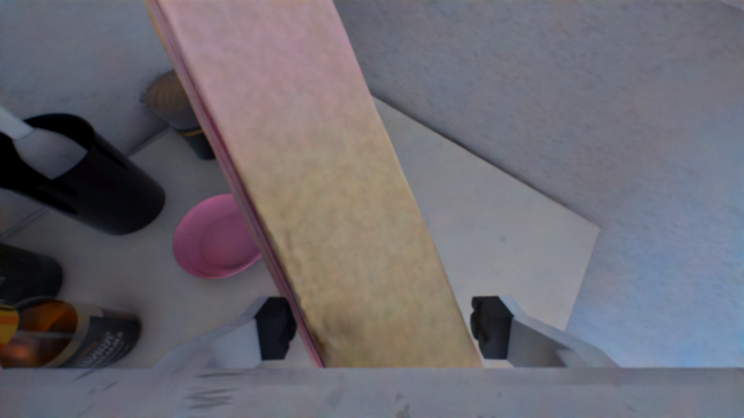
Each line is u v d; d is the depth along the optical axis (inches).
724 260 10.72
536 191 12.87
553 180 12.68
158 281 9.75
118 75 10.50
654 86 8.25
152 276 9.81
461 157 13.41
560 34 8.68
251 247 10.41
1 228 10.19
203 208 10.44
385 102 15.49
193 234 10.32
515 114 11.47
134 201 9.64
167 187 11.41
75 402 2.13
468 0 9.50
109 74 10.26
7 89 8.46
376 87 15.07
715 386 2.20
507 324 3.74
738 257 10.34
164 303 9.45
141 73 11.07
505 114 11.73
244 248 10.37
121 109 11.19
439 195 12.32
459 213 11.99
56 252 9.90
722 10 6.55
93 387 2.26
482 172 13.10
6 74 8.28
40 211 10.43
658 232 11.49
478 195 12.49
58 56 8.95
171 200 11.17
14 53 8.19
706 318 13.19
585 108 9.77
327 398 2.14
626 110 9.10
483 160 13.46
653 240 11.89
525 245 11.56
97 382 2.31
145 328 9.06
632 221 11.83
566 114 10.29
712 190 9.29
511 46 9.74
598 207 12.31
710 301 12.39
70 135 9.00
